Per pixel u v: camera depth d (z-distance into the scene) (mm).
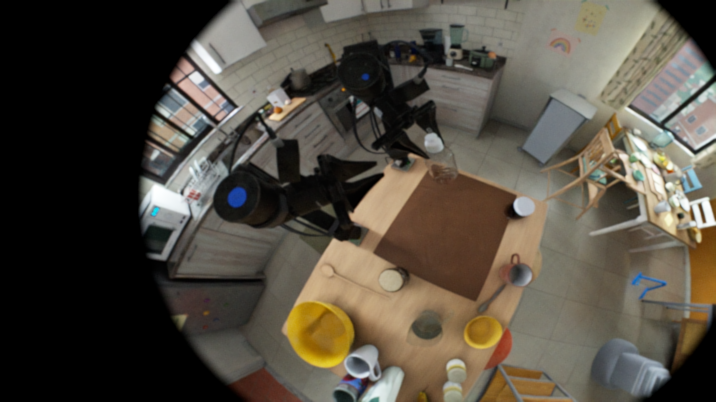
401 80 1569
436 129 306
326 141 1411
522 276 471
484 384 819
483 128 2106
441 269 518
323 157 249
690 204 873
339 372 322
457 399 261
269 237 1141
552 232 1462
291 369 743
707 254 859
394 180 673
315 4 574
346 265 511
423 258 534
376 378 275
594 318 1033
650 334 820
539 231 580
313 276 481
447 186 662
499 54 1336
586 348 897
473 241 563
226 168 711
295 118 995
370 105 255
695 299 772
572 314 1080
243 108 831
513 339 1018
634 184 865
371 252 537
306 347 312
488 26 1093
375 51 197
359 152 1891
